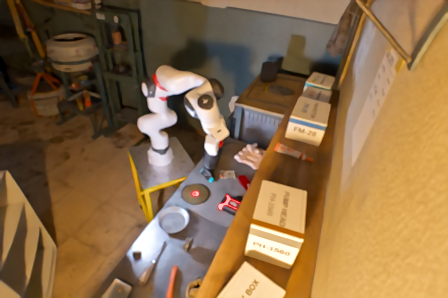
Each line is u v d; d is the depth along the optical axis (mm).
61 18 3185
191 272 1053
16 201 1587
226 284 505
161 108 1534
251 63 2542
